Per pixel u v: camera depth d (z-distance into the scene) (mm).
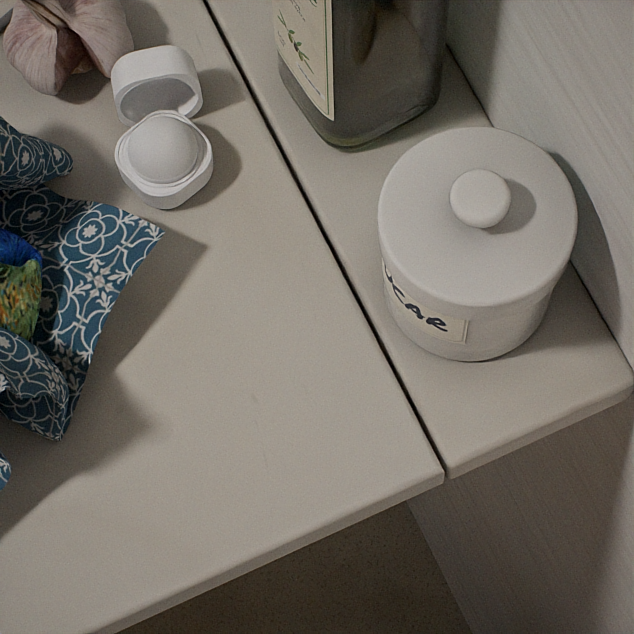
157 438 699
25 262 695
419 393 704
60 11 723
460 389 705
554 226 652
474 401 703
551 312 718
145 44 771
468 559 1285
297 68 715
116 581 676
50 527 685
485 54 723
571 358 709
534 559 1056
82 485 691
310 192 741
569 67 631
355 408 702
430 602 1427
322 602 1428
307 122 754
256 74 764
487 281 644
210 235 734
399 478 691
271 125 758
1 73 766
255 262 728
